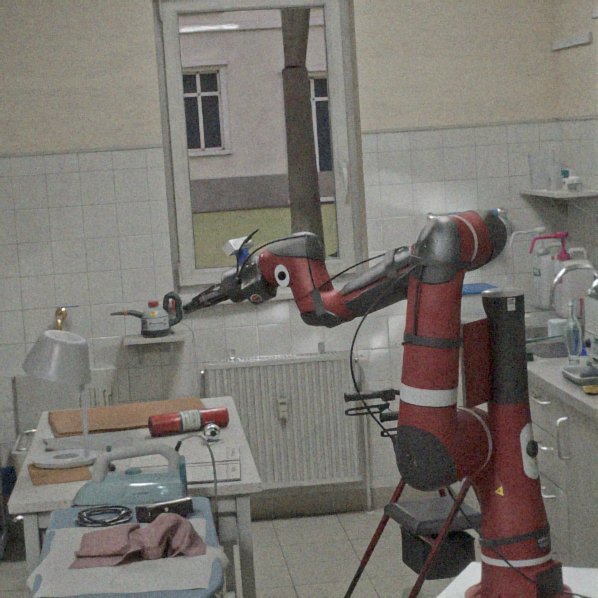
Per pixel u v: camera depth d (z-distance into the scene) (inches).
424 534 185.29
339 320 122.01
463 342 112.78
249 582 155.43
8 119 266.90
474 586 120.72
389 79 272.91
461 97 274.55
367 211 274.96
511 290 114.90
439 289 108.85
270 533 267.95
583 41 254.82
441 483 112.06
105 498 146.36
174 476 146.30
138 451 146.82
